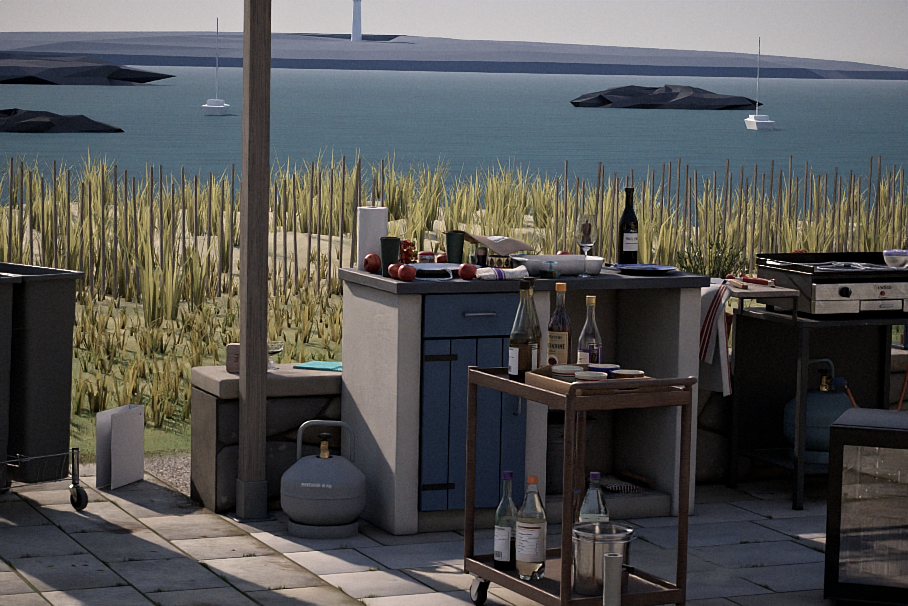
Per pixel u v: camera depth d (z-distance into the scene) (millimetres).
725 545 8055
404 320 8028
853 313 9001
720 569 7664
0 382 8163
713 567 7695
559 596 6678
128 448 8952
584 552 6679
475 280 8121
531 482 6869
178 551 7770
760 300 9062
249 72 8153
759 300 9069
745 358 9164
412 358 8055
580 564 6695
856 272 8779
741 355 9155
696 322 8498
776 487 9198
